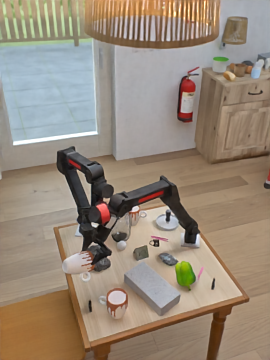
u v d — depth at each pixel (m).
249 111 3.699
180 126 4.027
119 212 1.472
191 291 1.666
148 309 1.584
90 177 1.652
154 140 4.006
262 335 2.362
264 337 2.352
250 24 3.692
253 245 2.997
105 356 1.597
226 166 3.944
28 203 3.351
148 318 1.550
